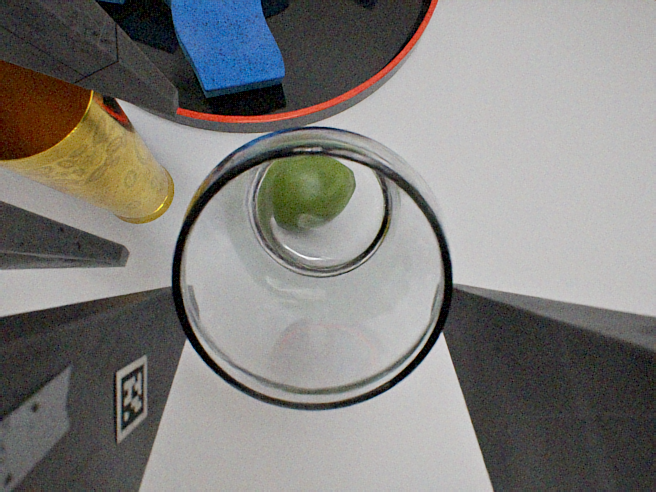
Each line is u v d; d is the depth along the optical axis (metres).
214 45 0.303
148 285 0.312
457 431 0.311
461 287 0.112
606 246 0.347
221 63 0.306
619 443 0.051
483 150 0.353
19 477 0.051
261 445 0.299
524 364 0.074
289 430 0.302
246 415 0.301
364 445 0.304
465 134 0.355
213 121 0.319
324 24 0.358
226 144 0.336
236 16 0.305
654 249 0.350
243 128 0.329
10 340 0.052
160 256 0.316
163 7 0.349
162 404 0.100
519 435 0.076
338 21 0.360
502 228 0.342
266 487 0.294
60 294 0.306
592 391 0.056
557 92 0.369
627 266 0.345
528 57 0.373
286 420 0.303
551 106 0.366
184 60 0.342
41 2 0.107
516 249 0.340
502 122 0.360
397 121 0.352
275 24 0.354
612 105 0.371
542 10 0.383
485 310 0.091
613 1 0.391
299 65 0.349
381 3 0.366
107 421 0.074
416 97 0.357
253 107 0.339
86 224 0.316
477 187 0.347
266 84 0.330
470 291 0.103
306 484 0.296
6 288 0.303
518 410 0.077
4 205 0.100
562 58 0.376
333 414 0.306
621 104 0.372
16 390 0.051
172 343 0.107
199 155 0.333
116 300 0.089
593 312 0.071
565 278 0.339
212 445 0.296
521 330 0.075
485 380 0.091
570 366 0.061
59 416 0.059
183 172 0.329
